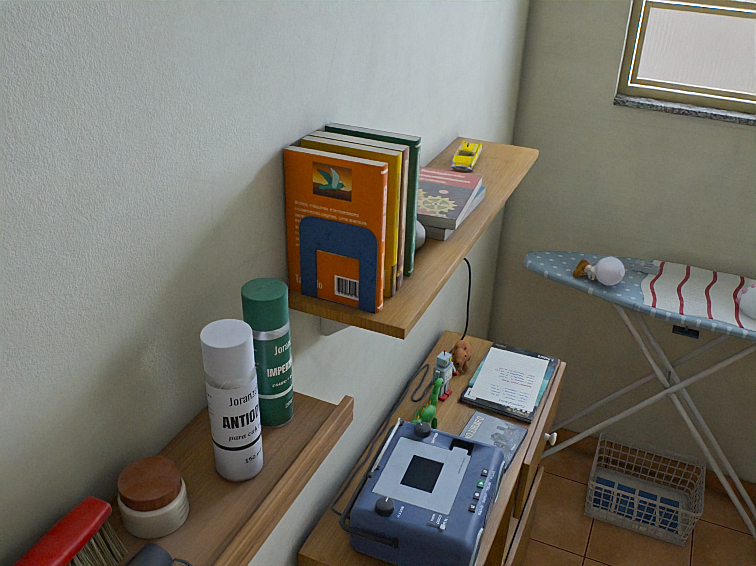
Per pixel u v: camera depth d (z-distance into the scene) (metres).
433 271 1.060
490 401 1.603
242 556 0.671
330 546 1.256
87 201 0.610
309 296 0.988
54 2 0.528
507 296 2.457
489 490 1.244
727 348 2.206
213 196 0.785
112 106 0.611
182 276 0.766
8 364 0.569
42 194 0.562
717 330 1.818
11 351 0.569
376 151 0.895
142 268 0.700
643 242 2.166
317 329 1.135
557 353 2.478
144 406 0.755
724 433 2.346
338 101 1.016
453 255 1.106
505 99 1.973
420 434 1.344
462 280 1.991
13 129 0.522
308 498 1.271
